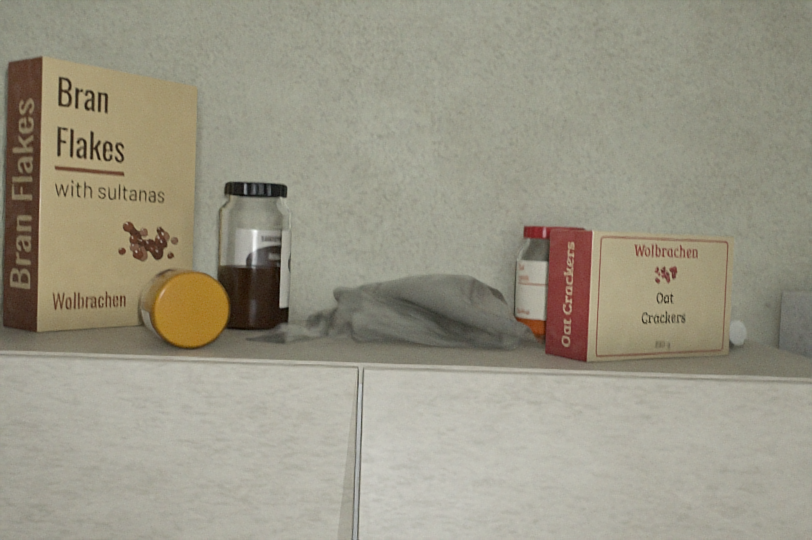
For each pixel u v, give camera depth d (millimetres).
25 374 721
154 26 1069
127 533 728
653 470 734
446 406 729
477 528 733
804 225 1092
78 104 888
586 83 1081
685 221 1090
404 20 1074
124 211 937
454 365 751
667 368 781
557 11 1077
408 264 1086
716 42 1082
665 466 734
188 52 1071
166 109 973
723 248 881
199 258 1081
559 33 1078
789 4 1082
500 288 1089
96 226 911
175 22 1069
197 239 1080
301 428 727
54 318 879
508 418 730
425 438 729
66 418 723
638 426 732
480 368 748
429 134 1080
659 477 734
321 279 1085
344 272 1085
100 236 916
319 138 1078
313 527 731
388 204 1082
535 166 1084
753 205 1090
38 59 859
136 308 956
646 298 831
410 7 1074
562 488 733
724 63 1083
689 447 734
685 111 1084
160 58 1071
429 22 1075
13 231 890
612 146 1084
